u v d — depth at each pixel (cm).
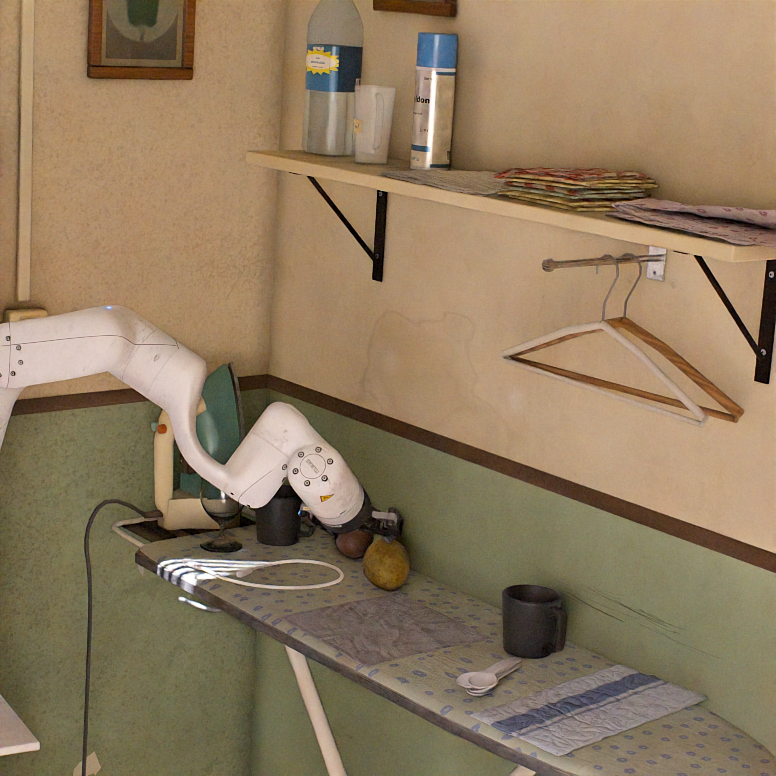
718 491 243.5
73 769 315.1
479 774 287.5
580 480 263.9
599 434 260.1
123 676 317.6
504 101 269.4
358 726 311.6
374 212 295.8
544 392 268.2
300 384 316.2
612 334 241.9
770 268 232.5
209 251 310.5
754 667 241.2
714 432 243.1
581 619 266.2
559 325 264.5
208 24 301.3
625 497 257.1
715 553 244.8
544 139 263.5
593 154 256.1
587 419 261.7
